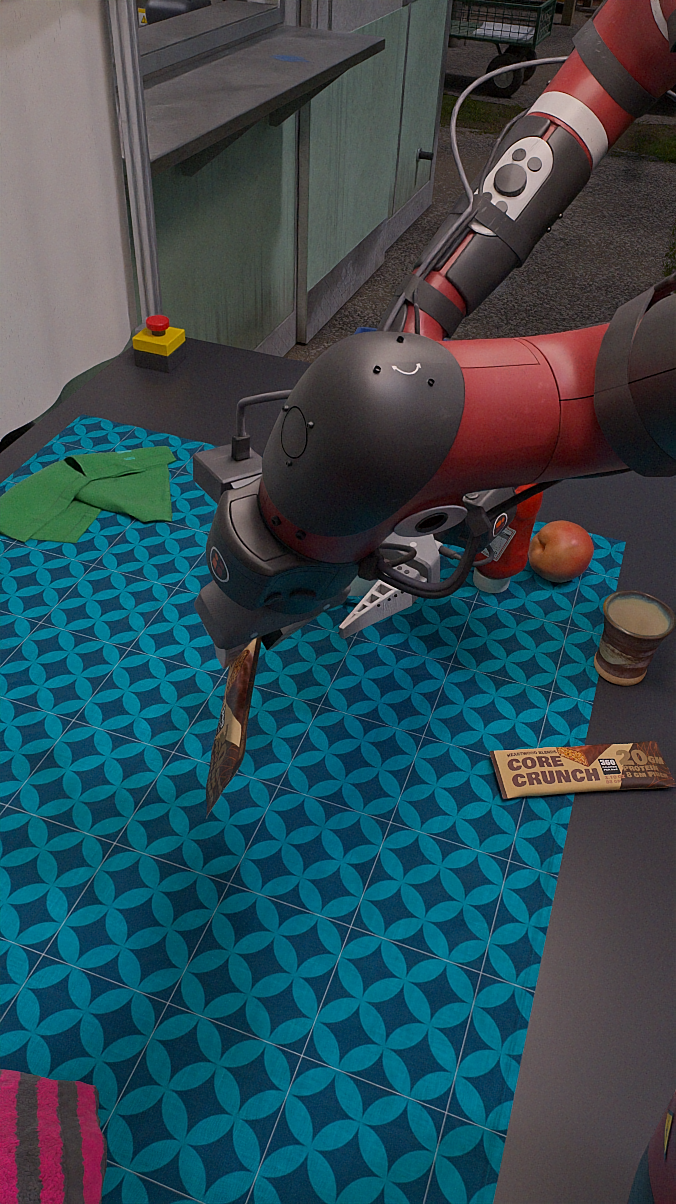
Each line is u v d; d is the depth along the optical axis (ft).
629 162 17.039
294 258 10.175
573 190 3.012
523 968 2.695
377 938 2.746
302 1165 2.287
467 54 23.639
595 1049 2.533
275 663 3.595
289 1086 2.424
